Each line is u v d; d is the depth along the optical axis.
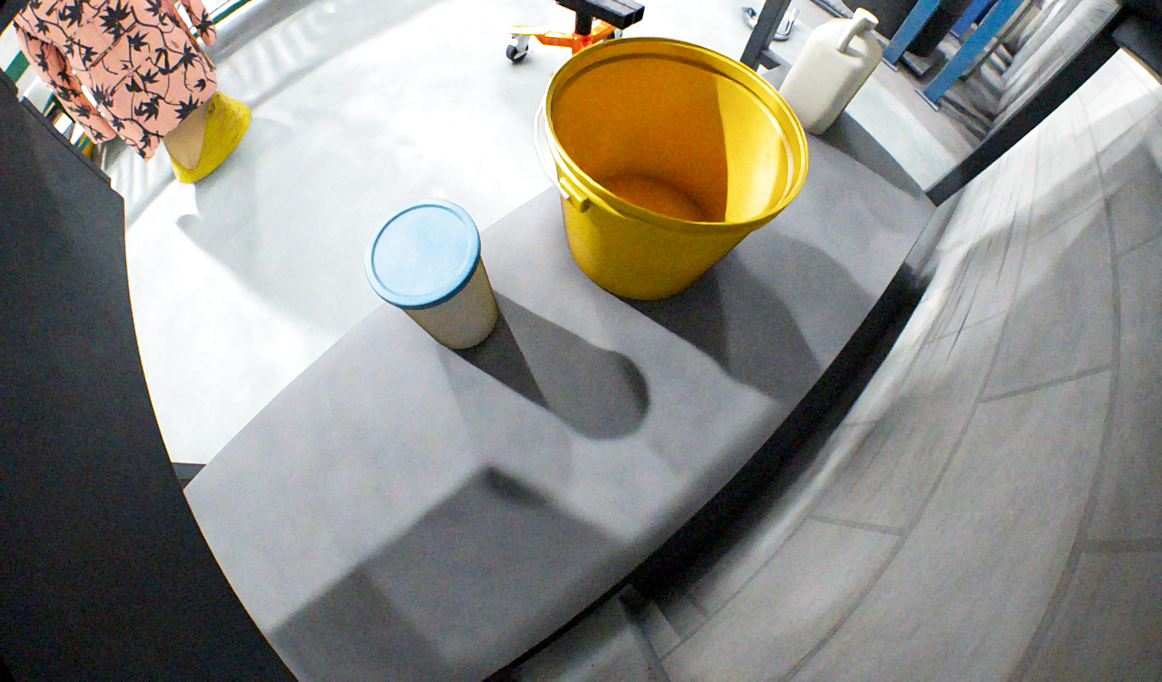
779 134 0.414
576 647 0.522
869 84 1.133
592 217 0.398
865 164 0.717
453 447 0.496
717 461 0.520
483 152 0.863
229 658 0.103
